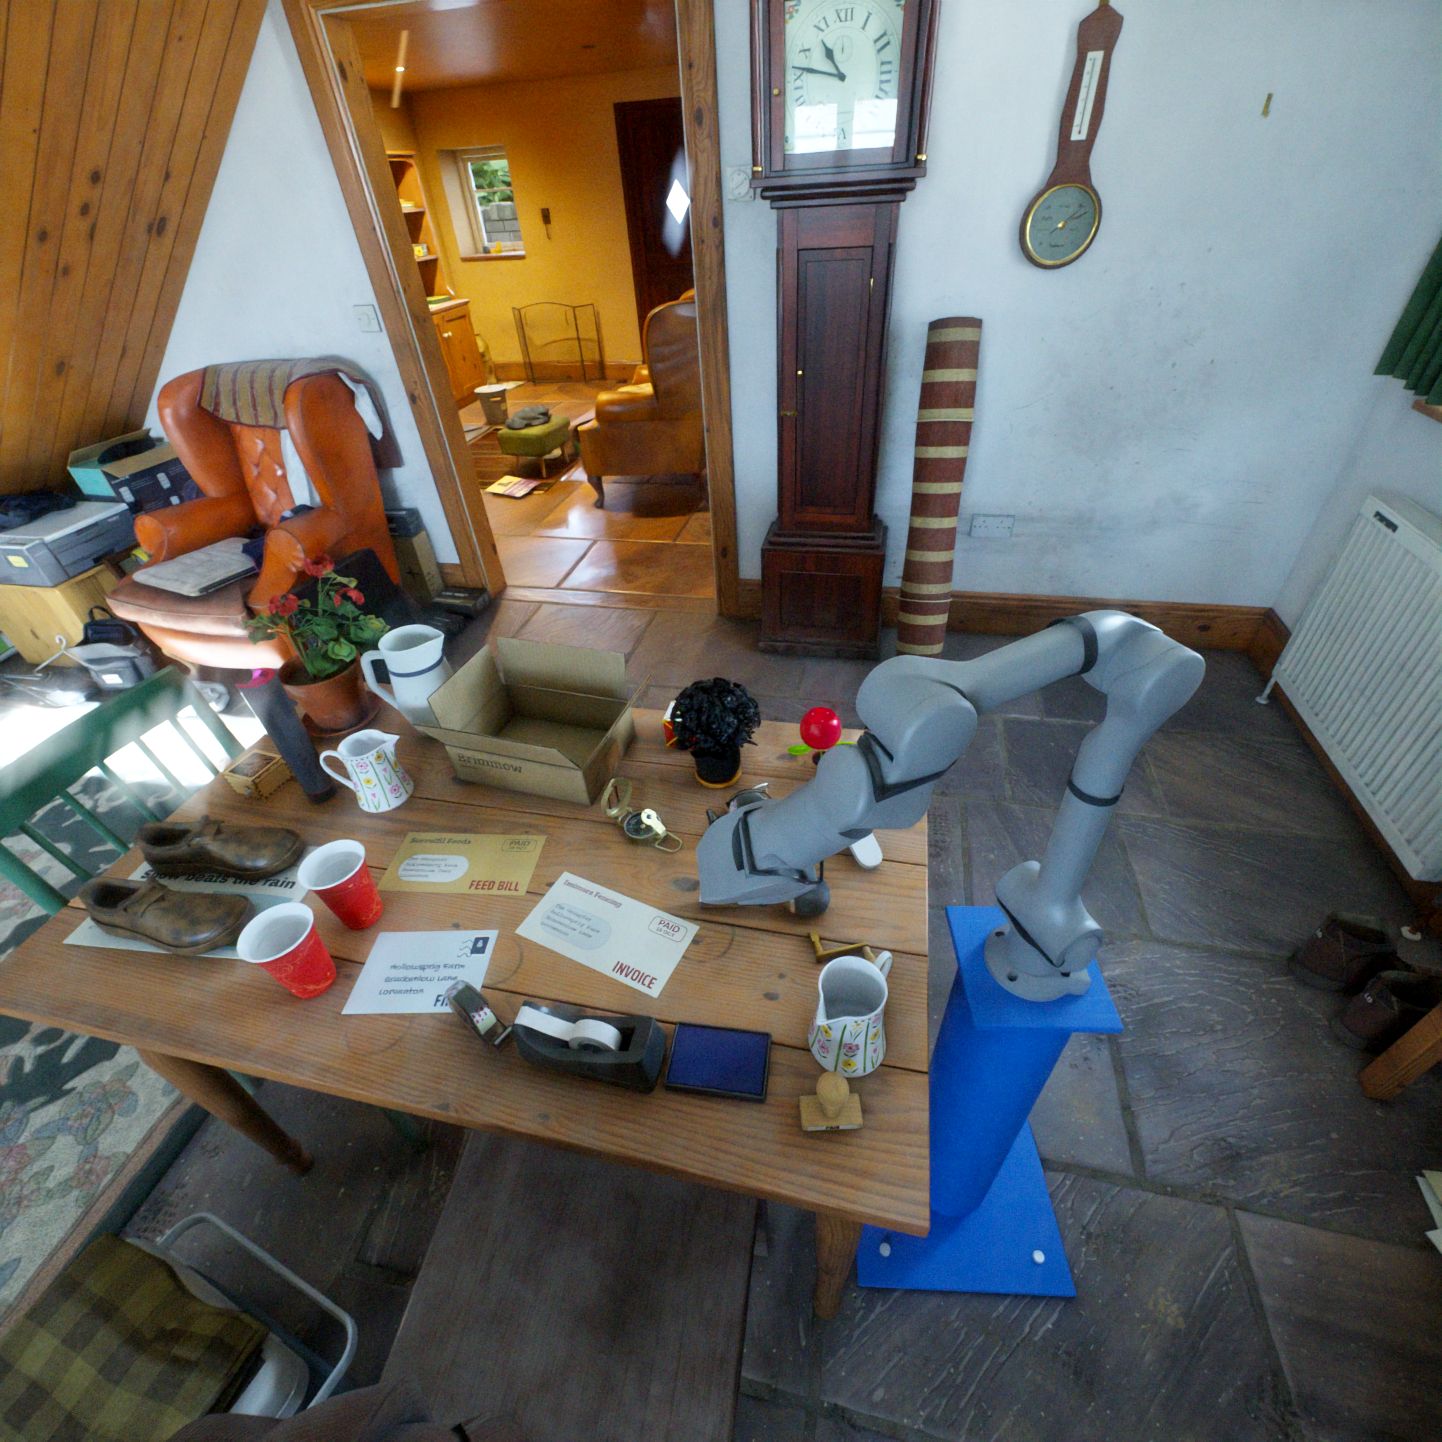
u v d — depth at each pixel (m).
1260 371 2.077
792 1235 1.247
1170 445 2.251
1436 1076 1.398
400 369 2.643
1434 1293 1.137
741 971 0.842
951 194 1.981
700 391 3.642
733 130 1.999
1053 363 2.181
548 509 4.153
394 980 0.856
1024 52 1.774
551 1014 0.767
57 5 1.631
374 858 1.019
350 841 0.901
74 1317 0.889
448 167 6.154
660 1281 0.842
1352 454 2.138
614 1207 0.906
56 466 2.829
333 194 2.337
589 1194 0.919
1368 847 1.857
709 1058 0.749
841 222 1.906
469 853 1.014
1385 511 1.807
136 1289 0.921
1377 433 2.037
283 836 0.998
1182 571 2.490
